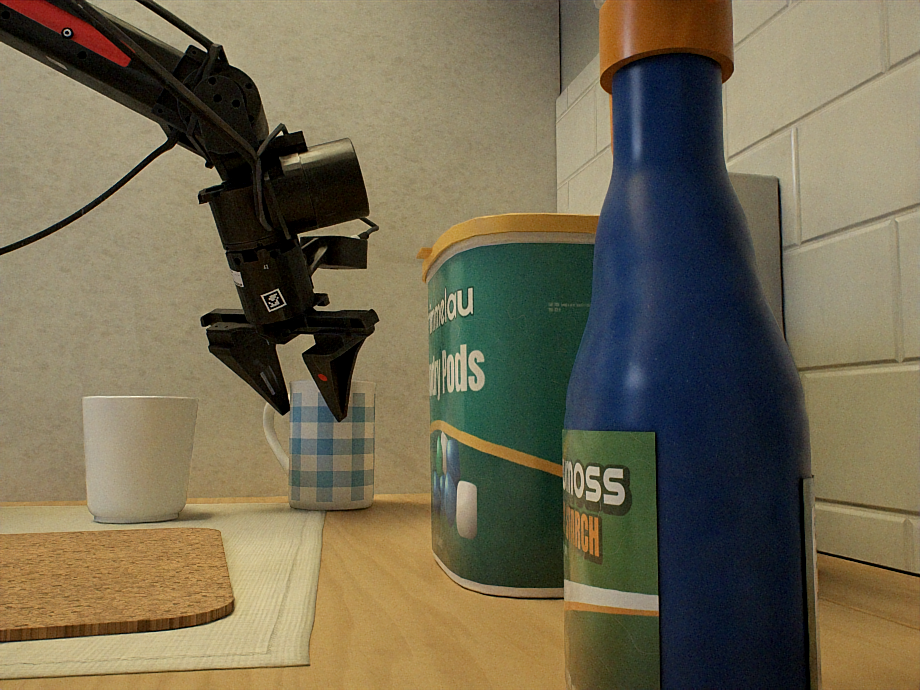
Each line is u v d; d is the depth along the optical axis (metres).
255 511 0.670
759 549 0.157
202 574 0.376
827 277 0.468
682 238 0.179
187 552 0.438
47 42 0.591
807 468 0.166
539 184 0.906
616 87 0.204
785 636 0.157
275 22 0.852
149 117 0.635
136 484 0.589
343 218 0.627
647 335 0.170
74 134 0.795
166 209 0.809
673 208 0.184
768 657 0.155
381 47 0.876
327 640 0.282
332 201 0.610
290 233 0.627
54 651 0.267
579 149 0.845
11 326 0.767
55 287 0.779
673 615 0.157
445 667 0.252
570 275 0.356
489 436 0.356
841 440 0.454
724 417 0.159
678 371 0.163
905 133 0.414
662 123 0.193
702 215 0.183
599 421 0.173
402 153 0.872
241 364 0.674
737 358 0.163
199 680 0.239
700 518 0.158
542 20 0.924
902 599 0.347
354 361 0.659
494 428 0.355
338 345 0.622
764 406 0.161
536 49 0.919
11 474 0.756
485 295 0.361
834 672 0.247
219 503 0.738
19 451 0.759
